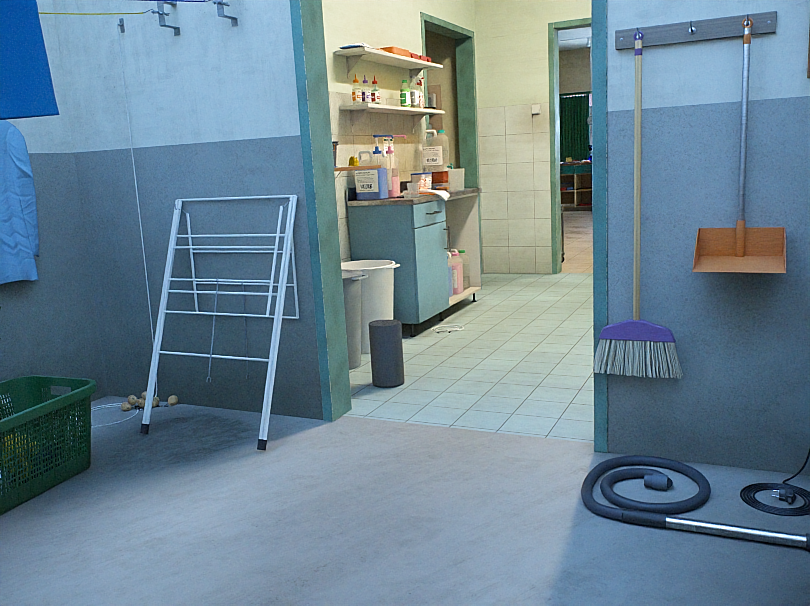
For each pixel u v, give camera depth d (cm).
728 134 230.8
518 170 662.2
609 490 231.1
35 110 215.2
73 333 352.4
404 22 524.1
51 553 218.2
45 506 249.9
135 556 213.8
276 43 291.7
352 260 464.4
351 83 459.5
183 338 343.6
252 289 321.0
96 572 206.3
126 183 339.2
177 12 308.4
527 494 238.9
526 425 299.5
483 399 334.5
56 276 342.7
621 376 260.5
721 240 237.3
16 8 208.6
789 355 236.2
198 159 319.2
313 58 292.5
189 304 337.9
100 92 334.7
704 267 223.9
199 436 307.8
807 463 240.5
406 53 486.5
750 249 234.4
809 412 237.1
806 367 234.8
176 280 338.2
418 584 191.8
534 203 662.1
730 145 231.2
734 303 240.0
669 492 234.8
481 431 295.8
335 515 231.9
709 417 250.6
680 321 248.2
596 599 181.1
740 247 233.4
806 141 222.3
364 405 335.4
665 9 231.2
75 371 354.2
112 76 329.9
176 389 352.0
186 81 313.6
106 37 326.9
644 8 233.6
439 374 376.9
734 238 235.5
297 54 287.8
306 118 291.9
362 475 260.5
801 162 224.0
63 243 345.6
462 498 238.7
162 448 296.7
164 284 320.6
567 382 352.2
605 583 187.6
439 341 444.8
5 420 238.4
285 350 320.2
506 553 204.3
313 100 293.6
